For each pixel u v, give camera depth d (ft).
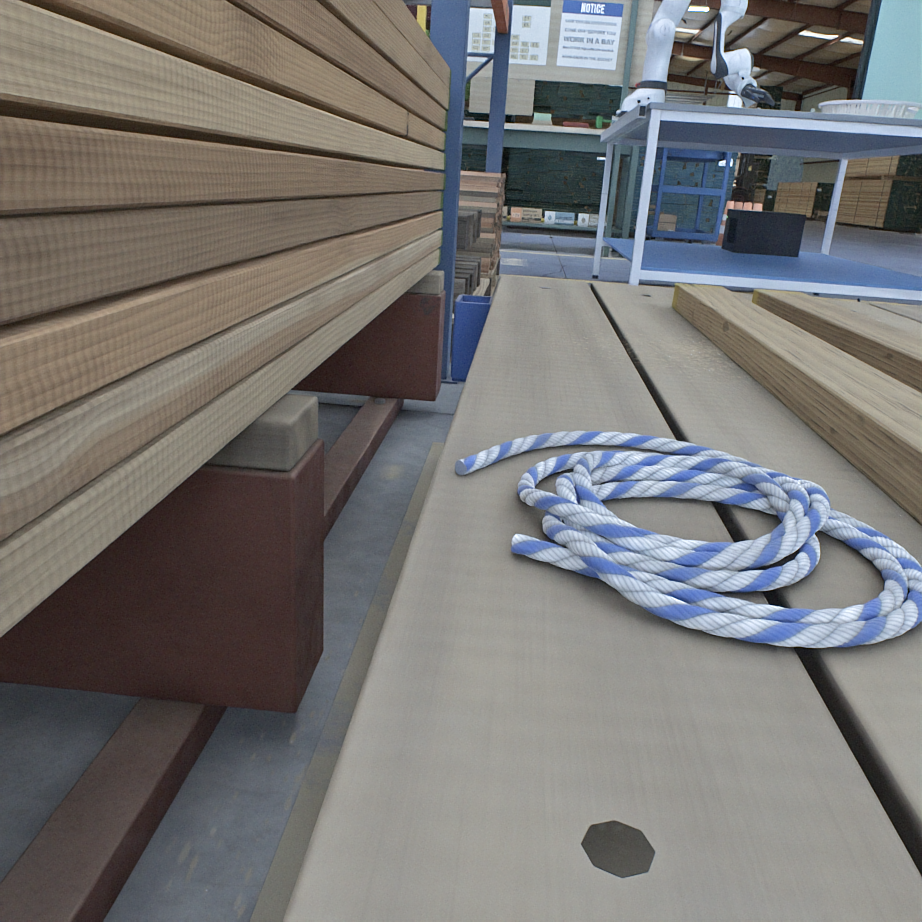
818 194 81.595
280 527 2.051
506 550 1.107
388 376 5.450
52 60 1.020
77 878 1.688
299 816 2.060
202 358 1.569
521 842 0.617
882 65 12.864
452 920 0.548
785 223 12.830
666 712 0.783
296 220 2.162
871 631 0.908
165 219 1.379
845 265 11.922
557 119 26.438
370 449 4.599
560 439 1.543
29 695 2.454
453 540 1.127
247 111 1.723
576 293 3.850
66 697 2.457
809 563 1.074
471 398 1.868
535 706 0.780
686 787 0.686
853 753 0.796
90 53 1.106
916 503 1.309
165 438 1.465
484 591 0.993
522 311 3.195
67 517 1.148
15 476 1.003
